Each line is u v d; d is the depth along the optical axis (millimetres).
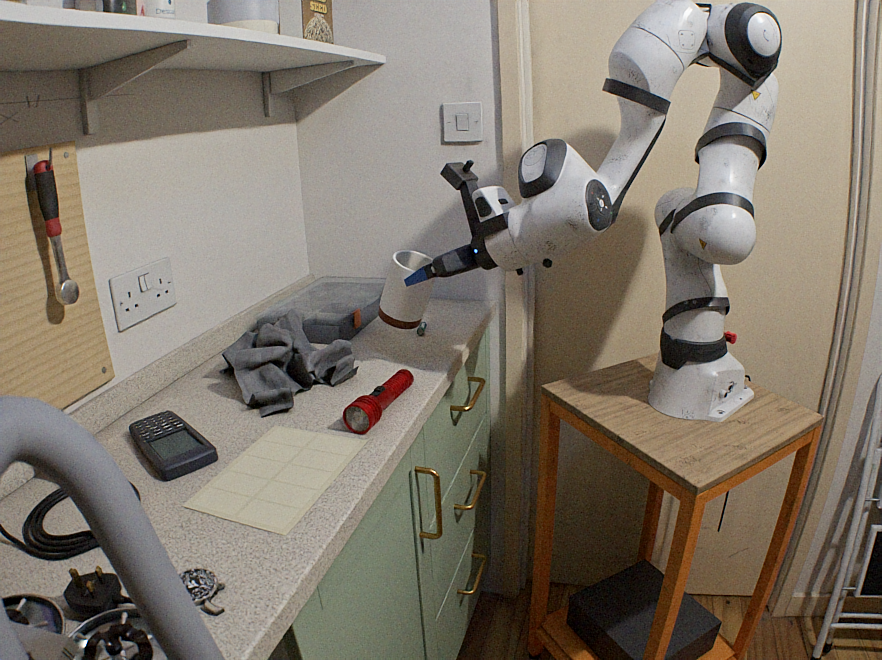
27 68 608
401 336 1155
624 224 1277
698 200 862
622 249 1298
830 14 968
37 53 539
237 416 859
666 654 1102
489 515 1540
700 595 1555
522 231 816
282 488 680
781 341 1253
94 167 781
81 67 696
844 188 1090
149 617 325
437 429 1011
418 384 945
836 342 1187
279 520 621
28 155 643
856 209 1068
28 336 679
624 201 1260
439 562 1080
